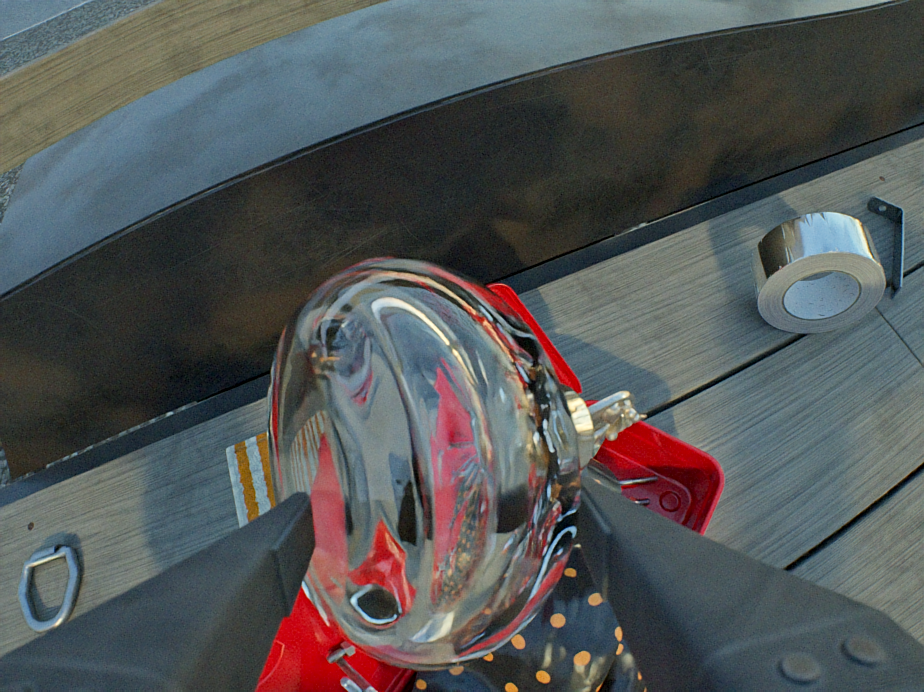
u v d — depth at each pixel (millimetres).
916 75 596
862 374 454
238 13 686
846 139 663
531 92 426
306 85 450
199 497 475
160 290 435
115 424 549
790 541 384
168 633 56
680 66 455
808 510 395
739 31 440
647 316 526
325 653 293
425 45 463
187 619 60
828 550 372
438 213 500
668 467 413
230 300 481
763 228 572
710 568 68
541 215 559
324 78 453
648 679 65
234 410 525
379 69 447
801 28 458
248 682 66
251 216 418
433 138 429
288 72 473
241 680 64
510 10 489
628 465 437
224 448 502
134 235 381
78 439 541
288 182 407
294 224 443
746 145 590
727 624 54
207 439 510
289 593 88
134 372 499
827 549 373
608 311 535
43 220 408
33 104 637
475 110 421
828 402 445
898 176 599
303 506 105
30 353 416
